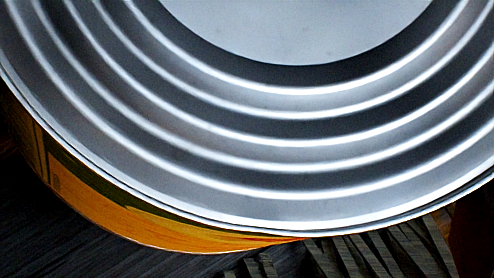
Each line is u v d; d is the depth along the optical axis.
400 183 0.157
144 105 0.155
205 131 0.155
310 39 0.158
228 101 0.156
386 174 0.157
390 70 0.158
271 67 0.157
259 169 0.156
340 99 0.157
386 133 0.157
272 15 0.158
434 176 0.158
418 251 0.356
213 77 0.156
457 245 0.182
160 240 0.223
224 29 0.157
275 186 0.155
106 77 0.154
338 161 0.157
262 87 0.156
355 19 0.159
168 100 0.155
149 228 0.199
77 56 0.154
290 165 0.156
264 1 0.158
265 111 0.156
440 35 0.159
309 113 0.157
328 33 0.158
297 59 0.158
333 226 0.156
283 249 0.376
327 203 0.156
